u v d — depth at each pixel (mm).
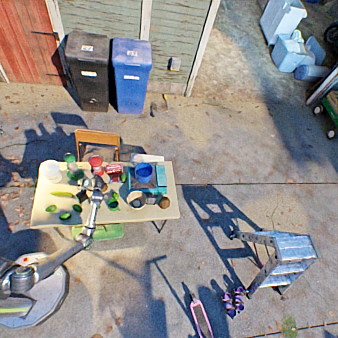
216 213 2887
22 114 3084
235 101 4134
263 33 5808
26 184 2595
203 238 2684
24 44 2896
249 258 2667
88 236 1544
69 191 1917
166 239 2592
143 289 2284
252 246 2752
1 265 1120
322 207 3270
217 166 3278
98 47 2612
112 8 2658
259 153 3577
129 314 2152
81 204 1881
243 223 2888
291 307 2475
